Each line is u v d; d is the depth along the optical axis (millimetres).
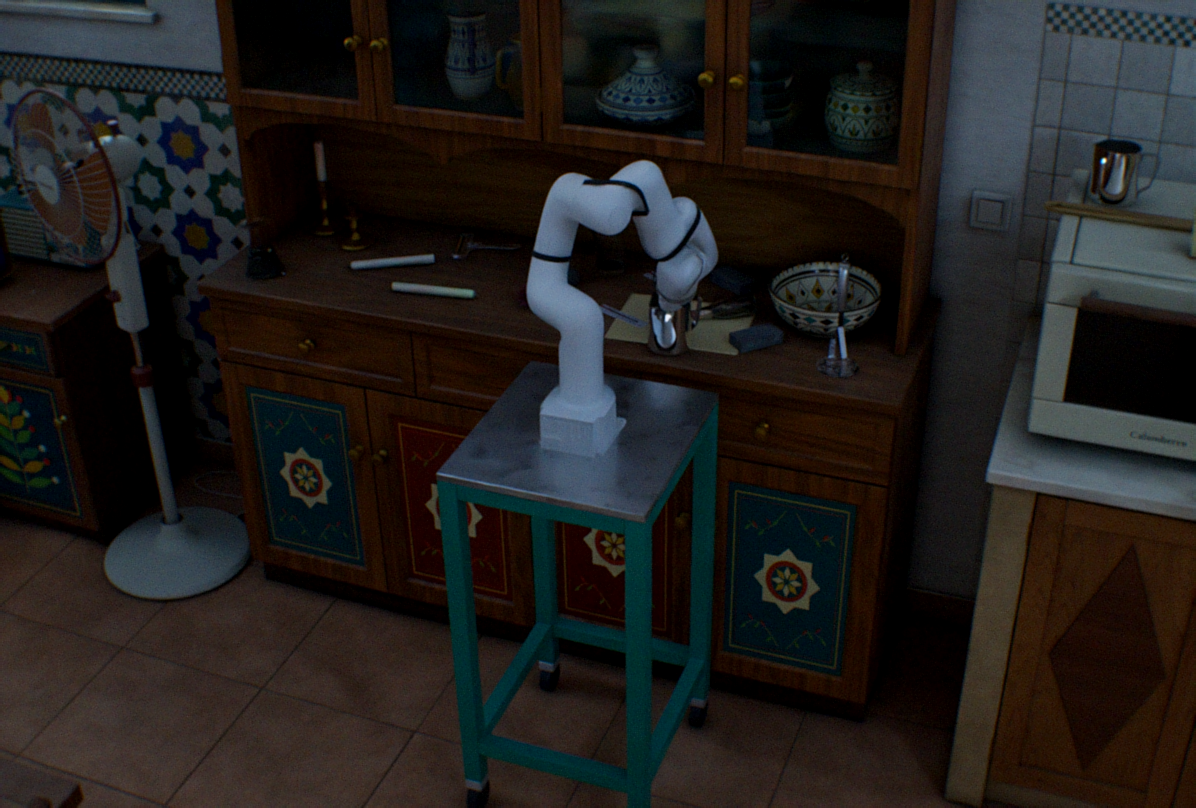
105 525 3899
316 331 3290
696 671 3166
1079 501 2644
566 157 3363
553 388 2922
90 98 3788
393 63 3069
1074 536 2689
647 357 2993
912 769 3179
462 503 2708
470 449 2734
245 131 3301
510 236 3506
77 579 3790
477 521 3392
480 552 3435
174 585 3721
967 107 2988
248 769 3198
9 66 3836
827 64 3043
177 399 4128
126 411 3910
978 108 2981
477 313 3168
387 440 3363
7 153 3987
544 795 3131
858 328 3090
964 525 3468
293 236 3526
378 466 3369
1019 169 3011
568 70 3261
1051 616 2790
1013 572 2762
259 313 3319
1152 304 2471
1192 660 2715
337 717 3344
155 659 3517
